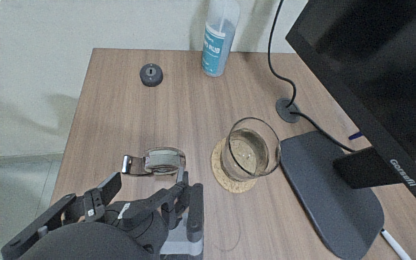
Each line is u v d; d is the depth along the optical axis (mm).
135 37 381
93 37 367
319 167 302
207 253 230
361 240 255
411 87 169
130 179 259
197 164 285
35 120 601
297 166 296
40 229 110
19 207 812
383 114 193
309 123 363
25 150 798
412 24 159
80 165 258
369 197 289
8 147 748
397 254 266
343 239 251
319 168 301
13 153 808
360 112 213
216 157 290
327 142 330
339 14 210
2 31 330
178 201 158
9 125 605
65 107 562
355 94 213
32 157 858
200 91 359
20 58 385
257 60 434
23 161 886
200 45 425
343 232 256
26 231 109
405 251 270
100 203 126
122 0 313
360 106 212
